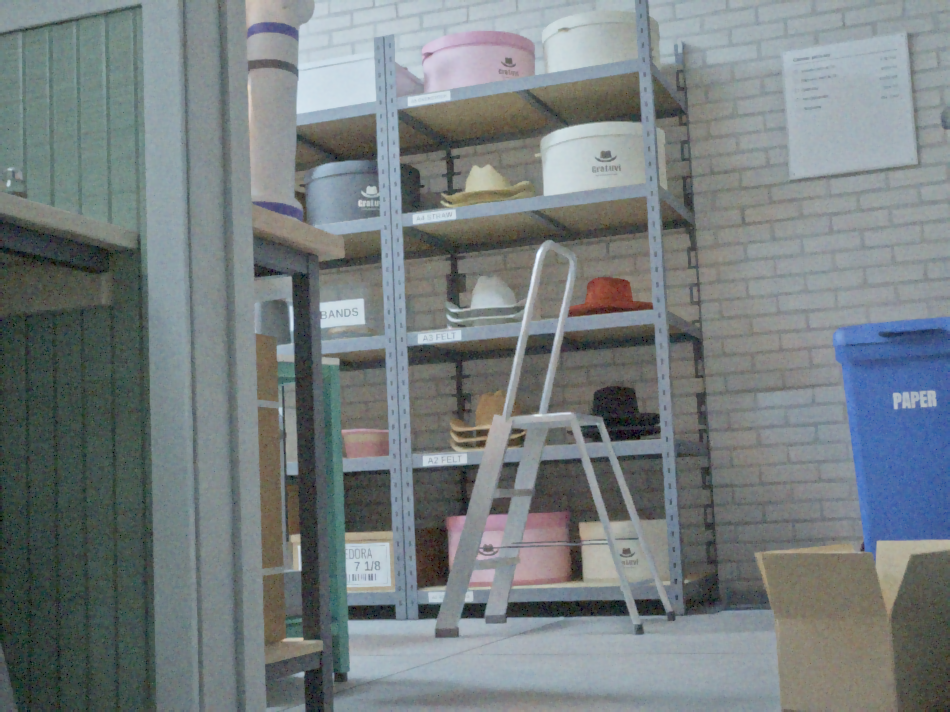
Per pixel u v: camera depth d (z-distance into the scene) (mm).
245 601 1744
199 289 1724
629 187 4441
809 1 4882
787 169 4859
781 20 4914
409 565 4600
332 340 4782
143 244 1743
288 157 3001
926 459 4111
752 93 4928
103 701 1705
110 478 1730
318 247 2493
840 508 4693
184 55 1749
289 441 4935
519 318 4835
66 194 1794
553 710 2461
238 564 1746
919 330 4085
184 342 1697
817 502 4725
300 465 2490
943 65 4698
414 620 4574
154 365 1710
